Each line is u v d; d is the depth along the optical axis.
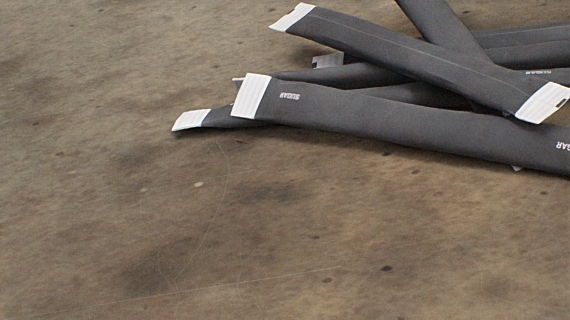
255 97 0.363
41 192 0.358
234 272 0.305
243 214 0.327
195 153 0.362
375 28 0.368
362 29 0.370
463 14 0.412
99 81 0.418
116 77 0.419
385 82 0.368
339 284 0.292
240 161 0.353
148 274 0.311
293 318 0.284
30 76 0.433
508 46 0.374
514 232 0.298
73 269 0.319
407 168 0.333
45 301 0.309
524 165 0.318
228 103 0.386
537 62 0.357
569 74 0.348
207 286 0.302
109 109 0.398
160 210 0.337
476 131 0.324
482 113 0.335
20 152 0.383
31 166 0.373
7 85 0.429
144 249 0.321
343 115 0.345
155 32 0.447
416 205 0.316
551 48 0.356
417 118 0.334
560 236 0.293
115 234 0.330
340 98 0.347
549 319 0.267
